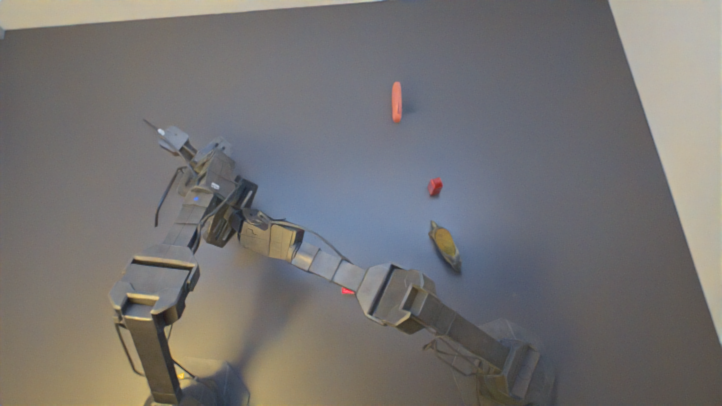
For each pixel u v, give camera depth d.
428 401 1.026
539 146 1.217
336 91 1.247
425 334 1.068
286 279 1.096
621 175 1.199
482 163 1.198
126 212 1.132
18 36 1.268
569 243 1.142
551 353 1.064
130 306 0.698
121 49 1.266
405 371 1.043
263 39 1.288
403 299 0.782
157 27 1.290
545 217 1.160
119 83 1.235
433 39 1.305
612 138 1.230
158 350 0.733
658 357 1.068
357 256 1.117
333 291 1.091
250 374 1.032
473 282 1.107
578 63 1.295
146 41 1.275
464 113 1.239
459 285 1.104
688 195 1.134
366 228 1.138
